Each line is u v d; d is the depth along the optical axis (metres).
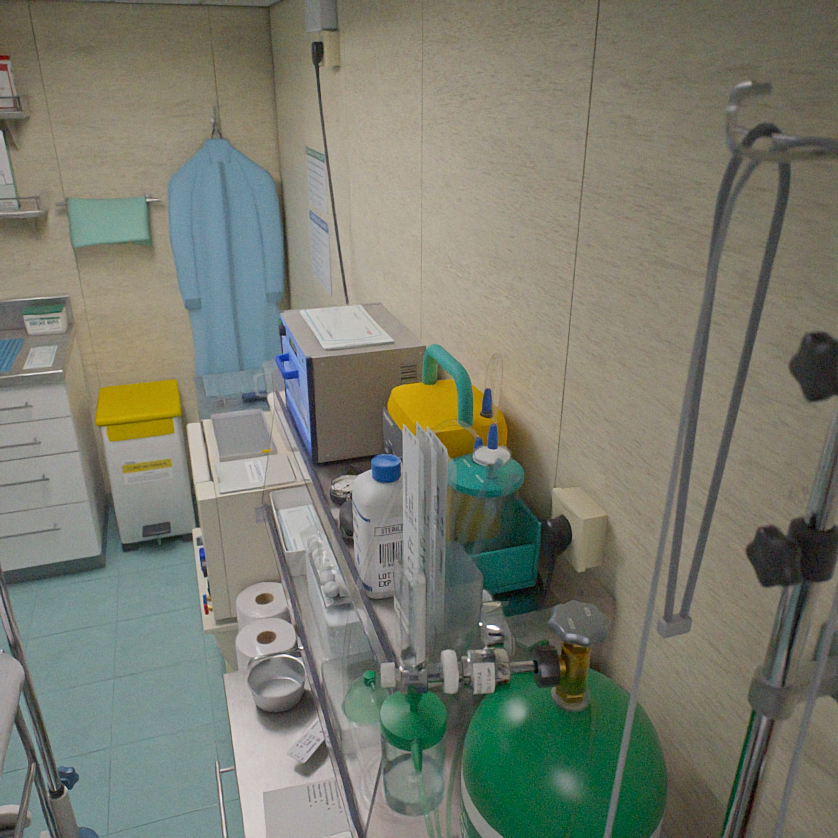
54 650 2.602
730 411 0.640
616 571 0.968
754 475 0.706
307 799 1.249
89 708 2.365
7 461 2.681
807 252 0.614
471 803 0.827
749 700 0.616
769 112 0.632
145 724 2.308
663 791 0.801
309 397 1.422
